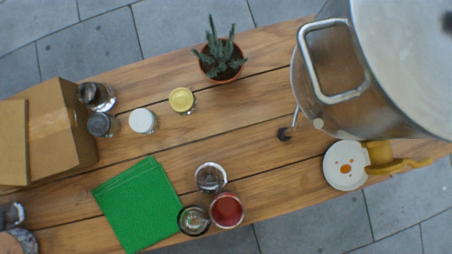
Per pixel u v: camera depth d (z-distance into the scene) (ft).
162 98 2.845
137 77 2.851
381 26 0.983
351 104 1.358
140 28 5.523
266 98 2.846
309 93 1.812
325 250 5.394
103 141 2.831
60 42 5.514
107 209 2.792
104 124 2.532
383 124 1.273
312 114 1.996
